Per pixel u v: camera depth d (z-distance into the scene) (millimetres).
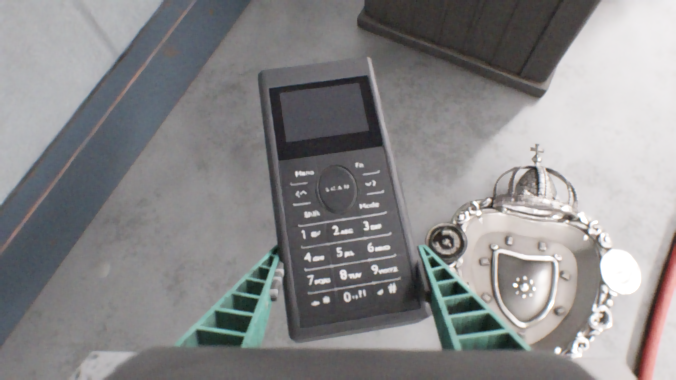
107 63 341
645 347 306
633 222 341
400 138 373
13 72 277
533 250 336
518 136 370
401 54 402
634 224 341
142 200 362
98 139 324
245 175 367
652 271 328
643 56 392
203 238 349
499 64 375
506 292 325
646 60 391
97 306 334
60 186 311
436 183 358
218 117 386
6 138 291
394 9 378
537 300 322
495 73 380
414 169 363
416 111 381
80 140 315
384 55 402
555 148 365
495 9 329
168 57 355
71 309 334
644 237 337
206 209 358
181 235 351
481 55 376
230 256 344
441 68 395
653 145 363
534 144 367
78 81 324
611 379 66
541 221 333
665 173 354
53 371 319
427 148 369
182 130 383
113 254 348
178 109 391
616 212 345
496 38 352
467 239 323
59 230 328
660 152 360
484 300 324
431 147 369
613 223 342
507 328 119
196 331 121
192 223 354
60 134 330
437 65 396
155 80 353
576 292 324
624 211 345
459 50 384
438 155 366
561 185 354
